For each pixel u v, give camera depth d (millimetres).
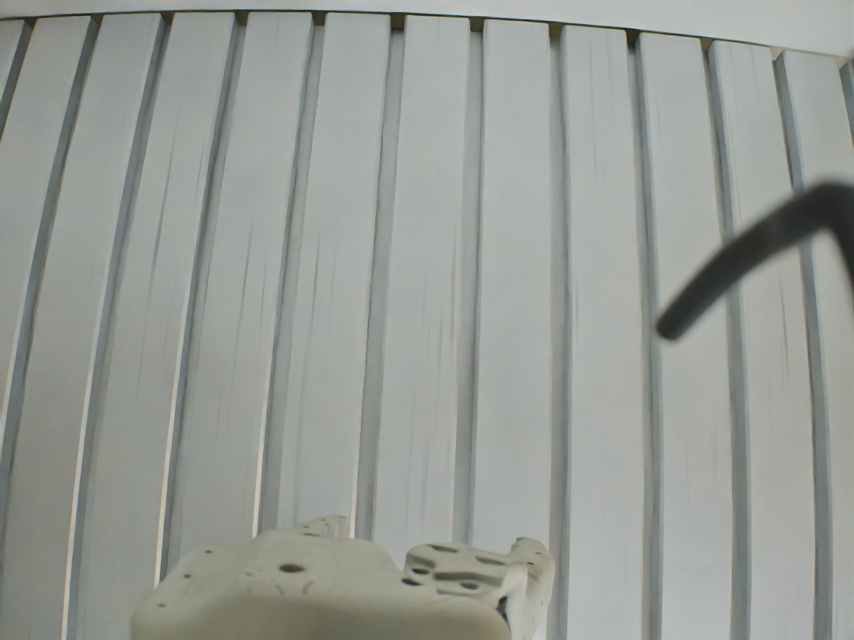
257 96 334
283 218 320
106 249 315
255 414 298
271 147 328
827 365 306
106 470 291
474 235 331
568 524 289
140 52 341
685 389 302
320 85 336
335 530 181
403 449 295
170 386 300
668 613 279
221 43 342
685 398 301
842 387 303
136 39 343
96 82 336
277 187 323
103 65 339
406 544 285
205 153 327
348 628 99
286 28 344
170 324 307
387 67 347
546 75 339
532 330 308
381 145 338
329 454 294
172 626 99
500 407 300
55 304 308
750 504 291
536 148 329
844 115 338
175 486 301
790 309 312
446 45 343
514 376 303
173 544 295
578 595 281
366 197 322
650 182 328
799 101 339
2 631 272
